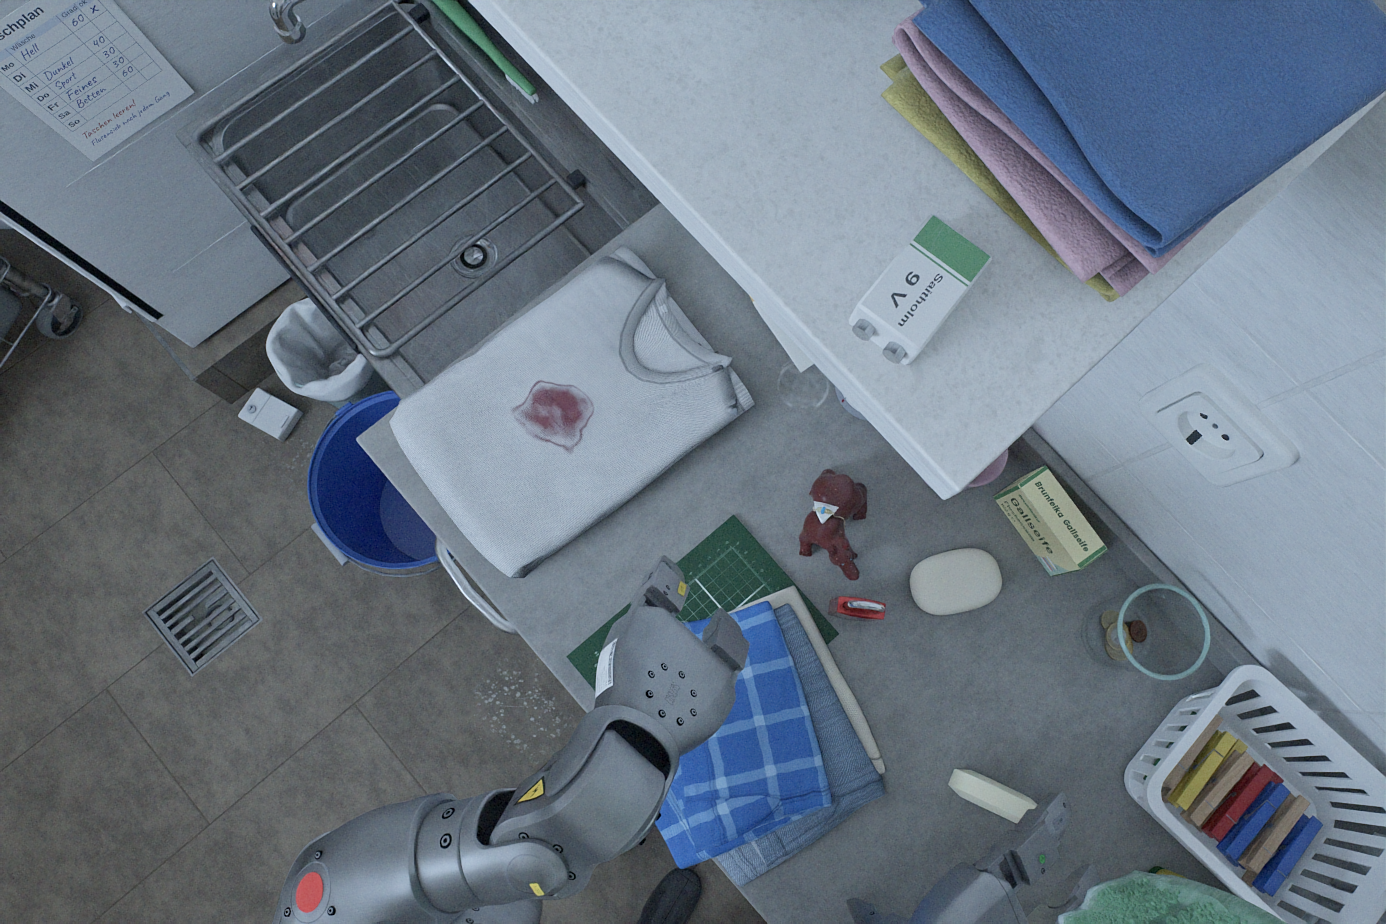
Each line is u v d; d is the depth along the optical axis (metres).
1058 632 0.760
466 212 1.279
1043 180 0.303
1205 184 0.284
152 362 1.678
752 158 0.328
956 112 0.309
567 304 0.771
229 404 1.670
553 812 0.447
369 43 1.135
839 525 0.725
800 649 0.719
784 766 0.697
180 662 1.567
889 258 0.323
